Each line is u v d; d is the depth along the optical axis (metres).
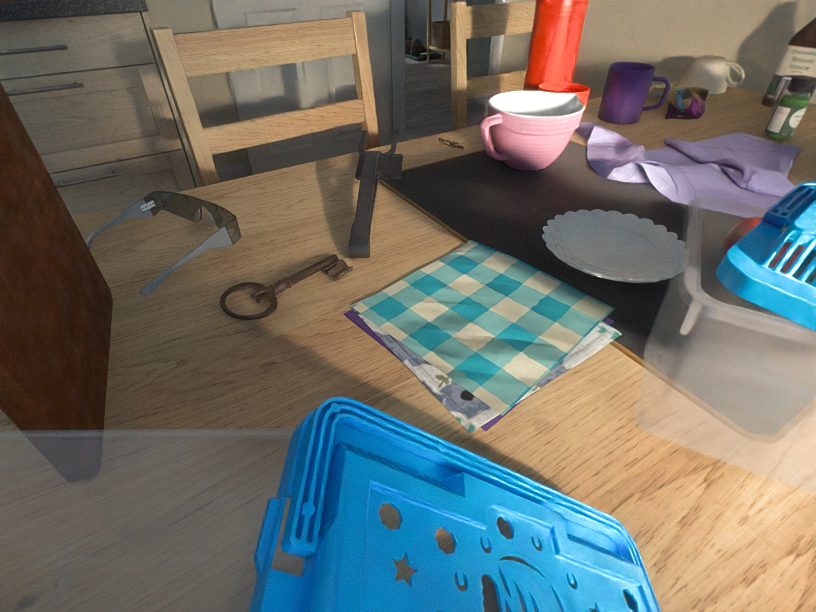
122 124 1.540
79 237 0.407
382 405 0.350
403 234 0.554
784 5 0.999
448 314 0.430
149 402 0.354
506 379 0.365
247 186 0.667
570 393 0.358
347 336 0.411
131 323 0.428
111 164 1.579
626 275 0.444
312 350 0.398
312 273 0.481
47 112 1.419
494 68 1.756
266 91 2.129
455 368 0.375
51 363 0.282
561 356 0.385
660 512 0.283
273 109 2.189
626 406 0.347
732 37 1.098
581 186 0.652
